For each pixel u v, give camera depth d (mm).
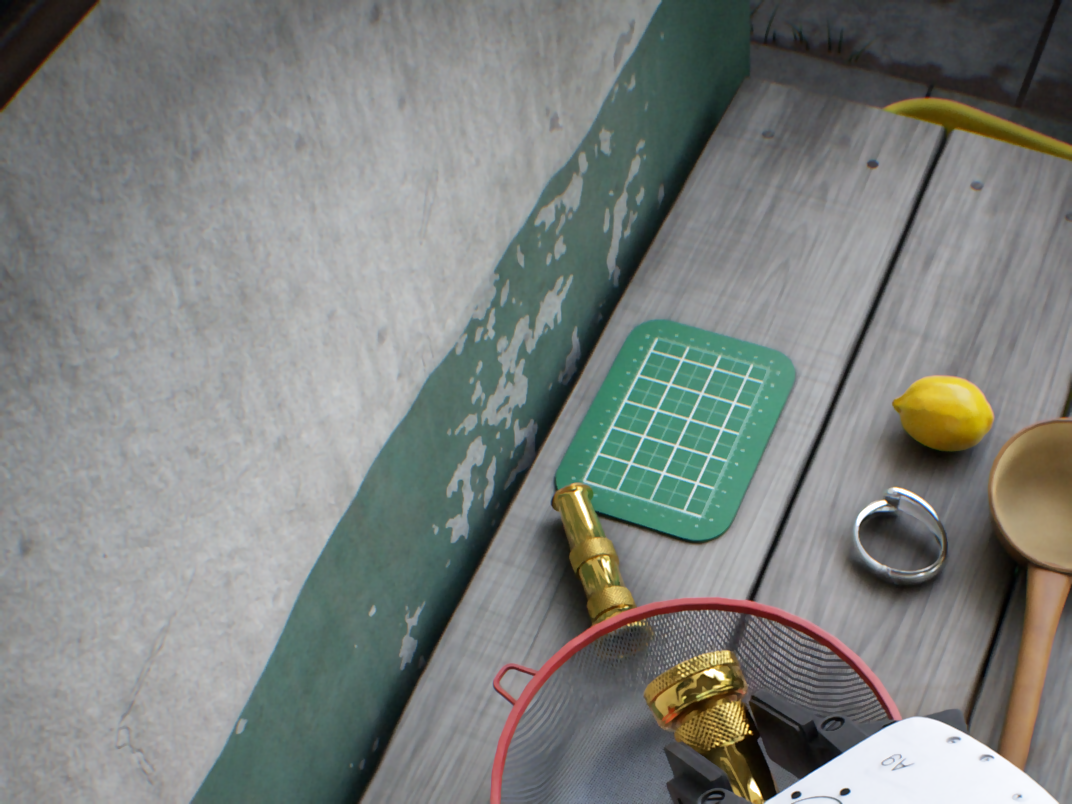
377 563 915
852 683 899
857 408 1076
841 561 1018
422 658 1041
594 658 914
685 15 1108
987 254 1142
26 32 441
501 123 866
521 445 1093
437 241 842
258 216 652
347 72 678
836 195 1174
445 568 1029
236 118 606
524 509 1043
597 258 1113
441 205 830
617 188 1102
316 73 653
